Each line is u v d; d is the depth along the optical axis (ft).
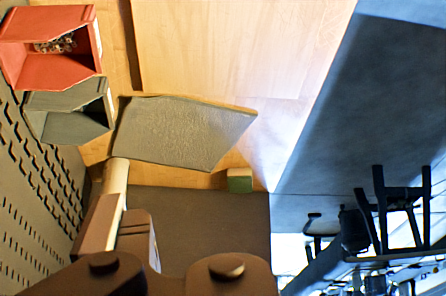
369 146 9.262
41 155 2.366
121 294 0.172
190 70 2.387
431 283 15.772
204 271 0.180
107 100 2.116
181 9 1.996
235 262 0.177
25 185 2.104
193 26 2.095
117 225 0.275
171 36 2.155
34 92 2.039
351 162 9.907
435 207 12.792
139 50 2.241
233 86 2.509
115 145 3.171
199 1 1.954
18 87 1.832
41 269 2.311
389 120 8.358
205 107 2.747
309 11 1.997
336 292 10.868
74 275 0.181
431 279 15.915
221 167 3.493
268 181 3.718
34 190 2.250
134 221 0.291
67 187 2.948
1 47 1.624
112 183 3.209
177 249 3.509
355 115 8.219
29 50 1.935
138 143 3.148
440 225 14.548
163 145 3.172
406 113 8.133
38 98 2.020
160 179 3.701
